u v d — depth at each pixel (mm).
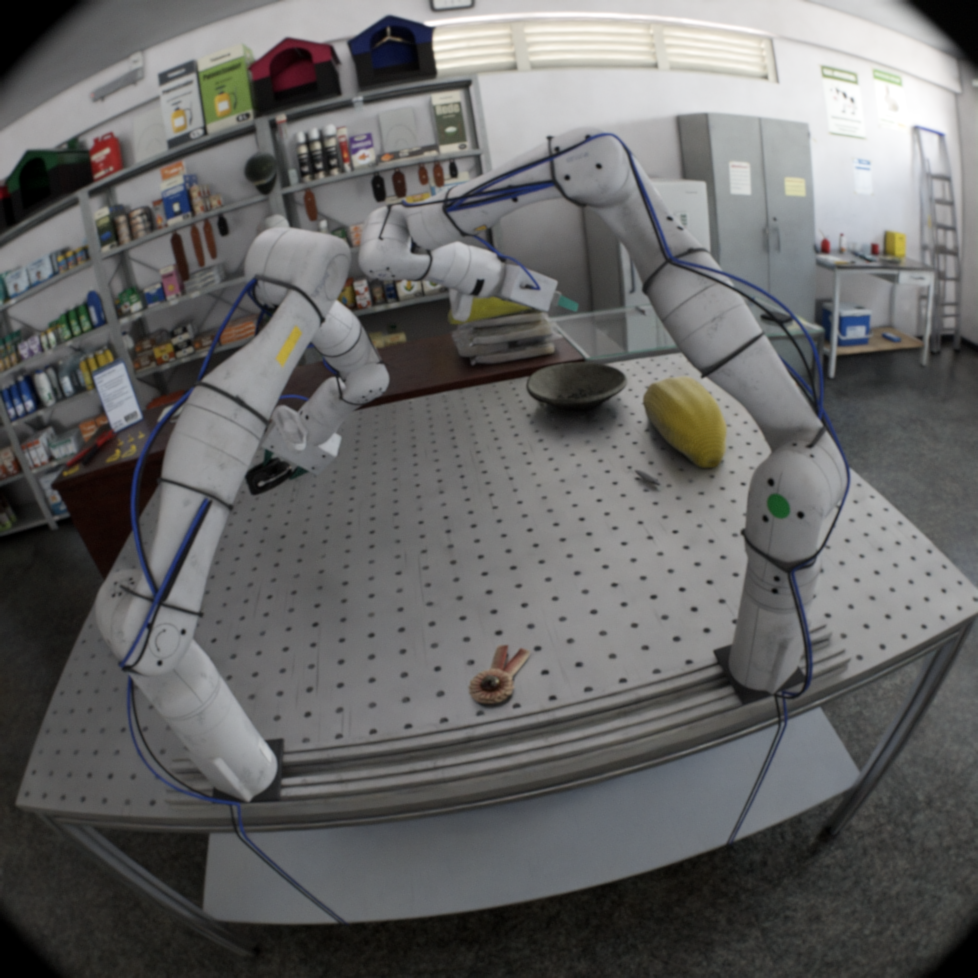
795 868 1171
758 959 975
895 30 2496
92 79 2160
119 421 2034
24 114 2101
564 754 673
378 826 1284
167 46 2204
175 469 509
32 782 667
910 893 963
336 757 703
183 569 509
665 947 1078
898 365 3782
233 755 604
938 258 3505
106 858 755
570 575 997
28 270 2510
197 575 526
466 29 2629
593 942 1131
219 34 2257
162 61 2253
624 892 1243
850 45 2635
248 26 2275
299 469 1107
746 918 1089
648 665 804
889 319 4024
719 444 1198
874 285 3842
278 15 2278
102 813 635
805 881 1127
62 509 3354
